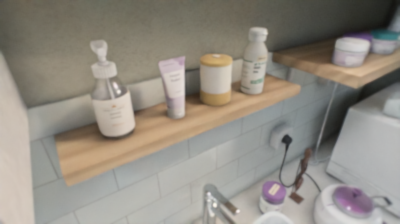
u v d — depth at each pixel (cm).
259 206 84.6
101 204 54.3
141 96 48.5
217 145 70.4
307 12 70.2
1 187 15.5
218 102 50.1
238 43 59.3
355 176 89.8
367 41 59.1
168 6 44.8
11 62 34.6
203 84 49.5
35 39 35.1
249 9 56.7
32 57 35.8
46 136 40.9
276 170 102.5
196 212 79.3
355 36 59.4
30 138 39.6
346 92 111.4
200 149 66.6
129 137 40.8
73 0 35.8
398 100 75.4
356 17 88.6
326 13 76.1
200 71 49.8
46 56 36.8
